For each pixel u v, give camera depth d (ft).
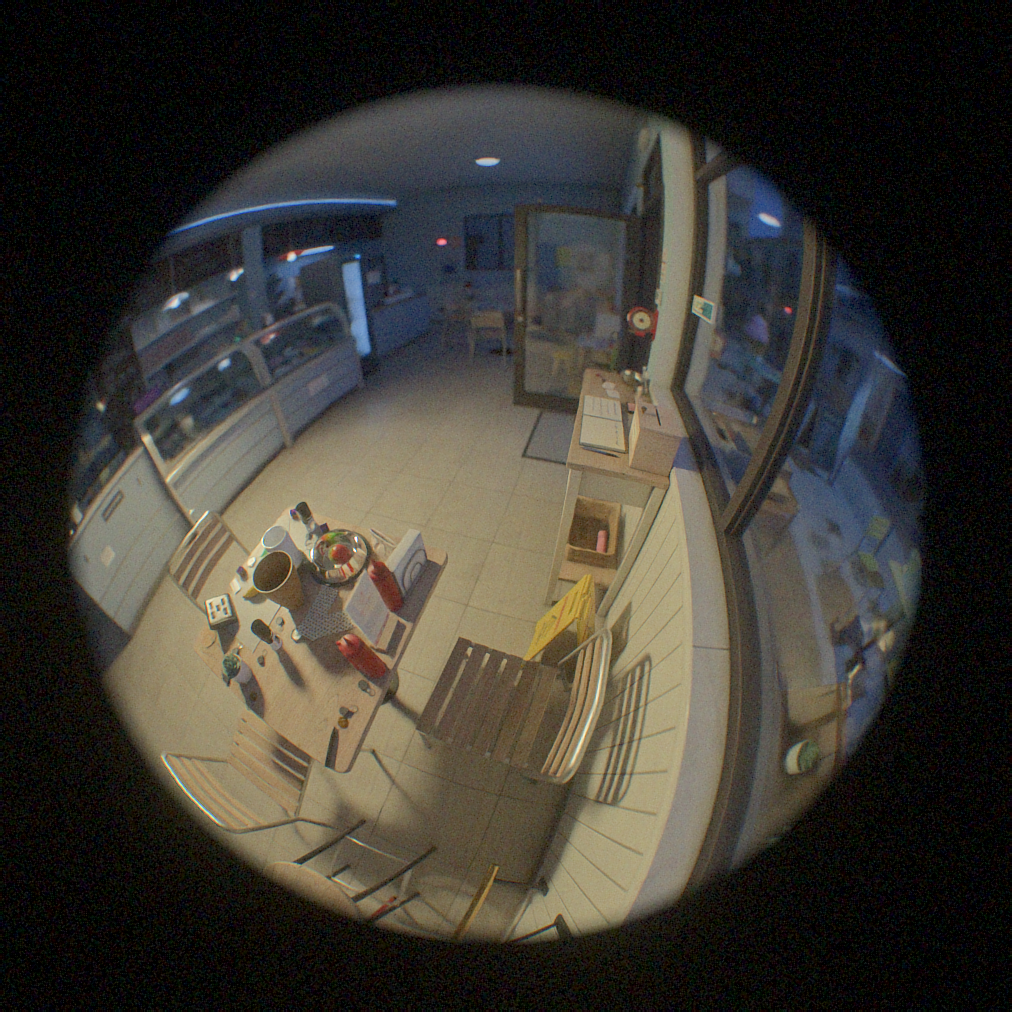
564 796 3.146
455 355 14.821
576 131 4.181
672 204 2.415
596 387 4.809
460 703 3.070
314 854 1.221
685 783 1.091
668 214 2.751
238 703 3.673
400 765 3.494
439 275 18.626
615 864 0.988
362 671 2.364
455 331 18.714
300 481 8.046
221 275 7.527
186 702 3.238
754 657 1.491
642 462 3.202
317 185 6.799
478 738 2.797
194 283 5.939
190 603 4.970
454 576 5.949
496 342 16.435
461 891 1.865
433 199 13.915
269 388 7.665
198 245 4.742
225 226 4.920
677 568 2.460
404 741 3.784
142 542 4.412
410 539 2.861
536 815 2.944
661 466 3.147
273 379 7.887
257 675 2.167
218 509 7.025
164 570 5.340
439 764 3.557
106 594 2.872
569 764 1.708
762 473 1.808
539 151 6.609
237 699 3.724
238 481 7.464
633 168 4.946
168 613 4.609
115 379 3.988
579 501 5.764
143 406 3.902
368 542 3.348
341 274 9.034
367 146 4.476
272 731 2.499
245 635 2.435
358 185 8.817
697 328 3.426
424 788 3.250
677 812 0.955
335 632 2.601
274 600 2.411
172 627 4.379
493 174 10.373
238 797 2.243
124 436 5.389
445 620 5.307
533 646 4.512
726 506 2.508
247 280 8.828
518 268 7.281
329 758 1.737
